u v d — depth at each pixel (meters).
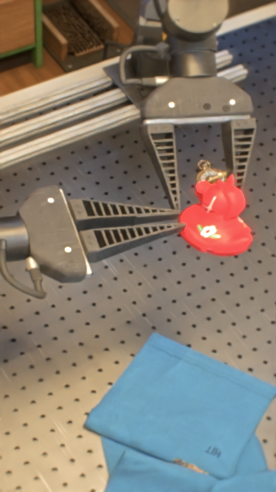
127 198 1.246
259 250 1.211
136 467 0.993
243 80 1.390
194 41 0.830
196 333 1.130
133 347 1.111
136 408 1.050
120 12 2.476
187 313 1.146
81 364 1.092
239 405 1.075
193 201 1.248
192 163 1.287
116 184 1.253
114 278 1.170
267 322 1.149
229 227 0.848
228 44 1.433
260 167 1.294
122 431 1.028
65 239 0.776
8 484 1.001
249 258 1.202
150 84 0.857
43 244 0.767
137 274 1.172
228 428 1.042
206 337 1.129
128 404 1.054
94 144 1.291
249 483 1.003
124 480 1.005
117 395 1.063
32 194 0.803
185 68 0.848
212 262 1.193
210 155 1.298
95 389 1.075
